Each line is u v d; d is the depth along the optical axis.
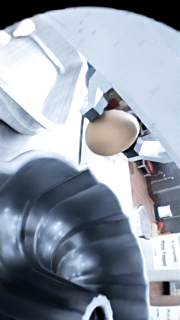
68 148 0.297
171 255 0.255
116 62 0.073
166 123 0.092
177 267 0.238
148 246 0.290
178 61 0.060
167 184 4.540
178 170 4.543
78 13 0.057
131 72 0.074
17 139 0.202
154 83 0.074
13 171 0.078
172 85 0.071
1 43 0.189
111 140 0.126
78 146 0.330
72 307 0.092
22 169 0.099
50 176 0.132
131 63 0.070
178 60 0.060
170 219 4.790
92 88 0.101
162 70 0.067
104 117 0.127
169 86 0.072
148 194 4.760
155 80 0.073
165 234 4.267
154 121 0.094
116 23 0.057
